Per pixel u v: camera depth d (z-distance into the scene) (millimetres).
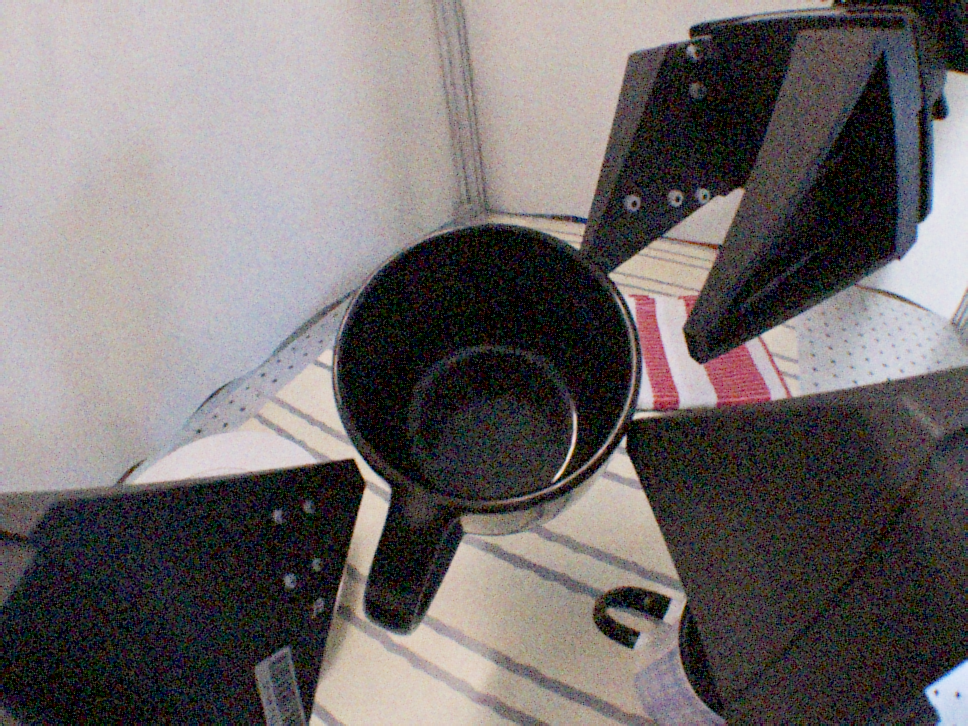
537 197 700
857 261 89
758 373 346
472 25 545
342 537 96
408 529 92
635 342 106
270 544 66
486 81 602
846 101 59
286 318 499
